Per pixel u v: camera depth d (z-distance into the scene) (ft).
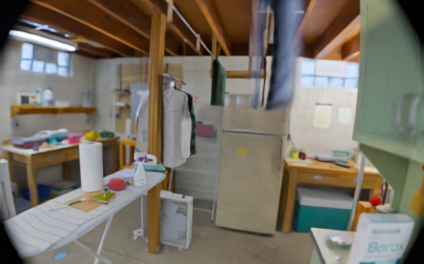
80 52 9.972
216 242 6.964
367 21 2.282
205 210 8.473
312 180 7.229
